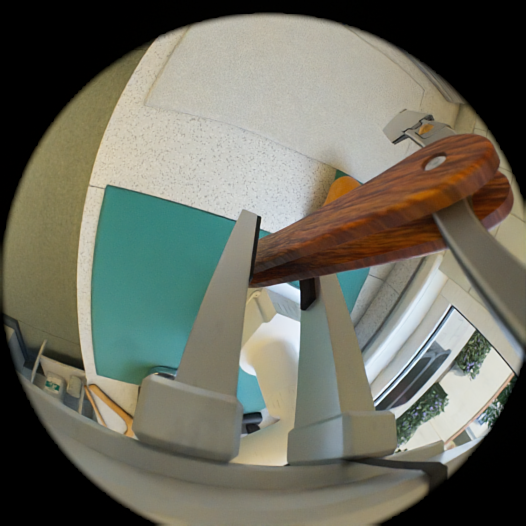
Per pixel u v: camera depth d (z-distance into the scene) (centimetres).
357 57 25.5
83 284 34.7
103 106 73.4
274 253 7.1
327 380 5.4
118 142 25.7
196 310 44.1
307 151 34.2
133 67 66.4
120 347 43.5
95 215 30.1
